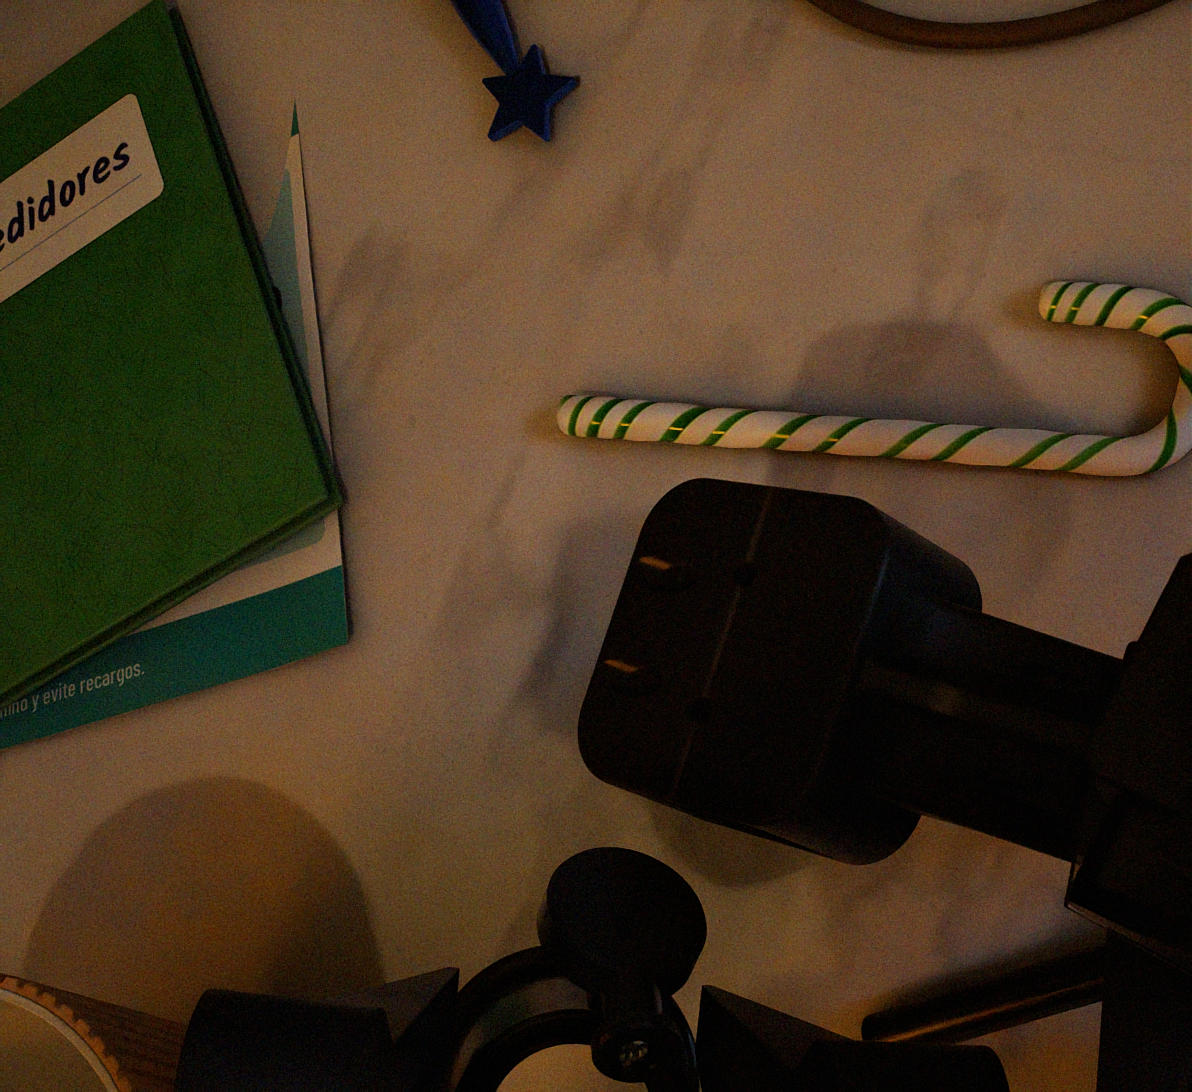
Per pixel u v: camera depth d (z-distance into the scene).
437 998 0.262
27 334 0.549
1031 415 0.431
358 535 0.500
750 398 0.461
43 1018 0.370
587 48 0.504
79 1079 0.442
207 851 0.497
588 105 0.500
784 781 0.261
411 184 0.518
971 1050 0.218
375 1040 0.214
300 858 0.485
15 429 0.542
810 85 0.474
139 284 0.535
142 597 0.508
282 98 0.544
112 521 0.518
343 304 0.519
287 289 0.526
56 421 0.536
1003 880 0.411
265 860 0.489
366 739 0.485
